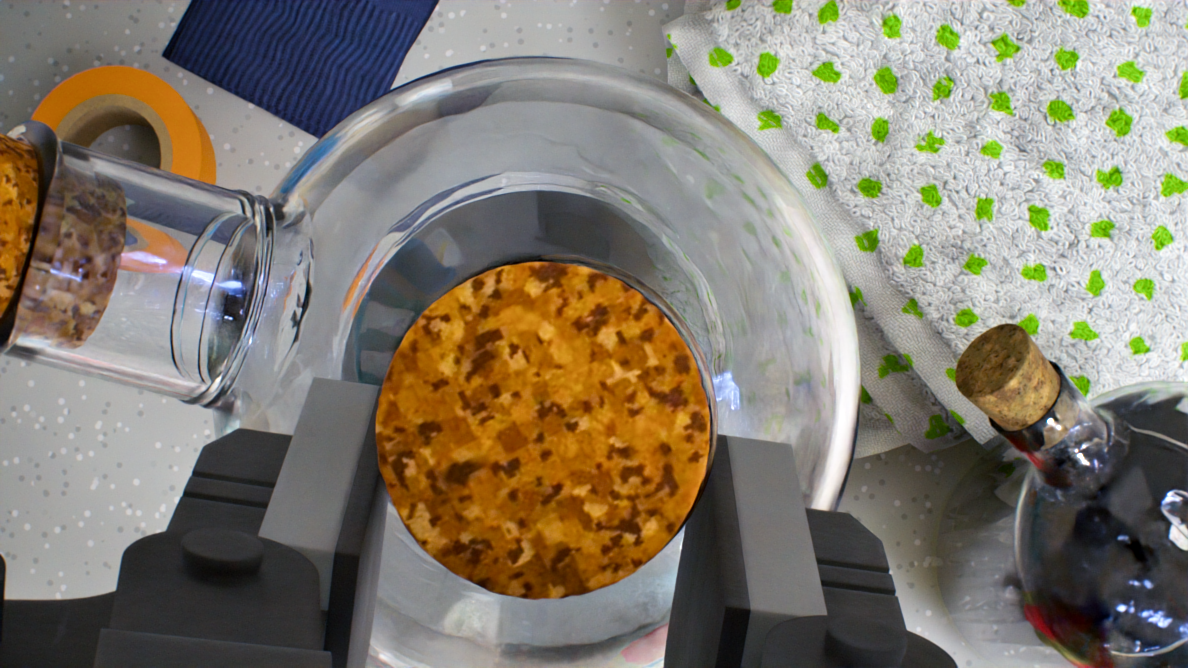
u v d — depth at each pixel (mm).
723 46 615
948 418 625
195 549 146
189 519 168
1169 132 588
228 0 659
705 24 619
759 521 172
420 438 162
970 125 601
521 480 163
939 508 648
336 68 657
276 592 146
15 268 232
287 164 659
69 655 145
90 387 652
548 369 163
